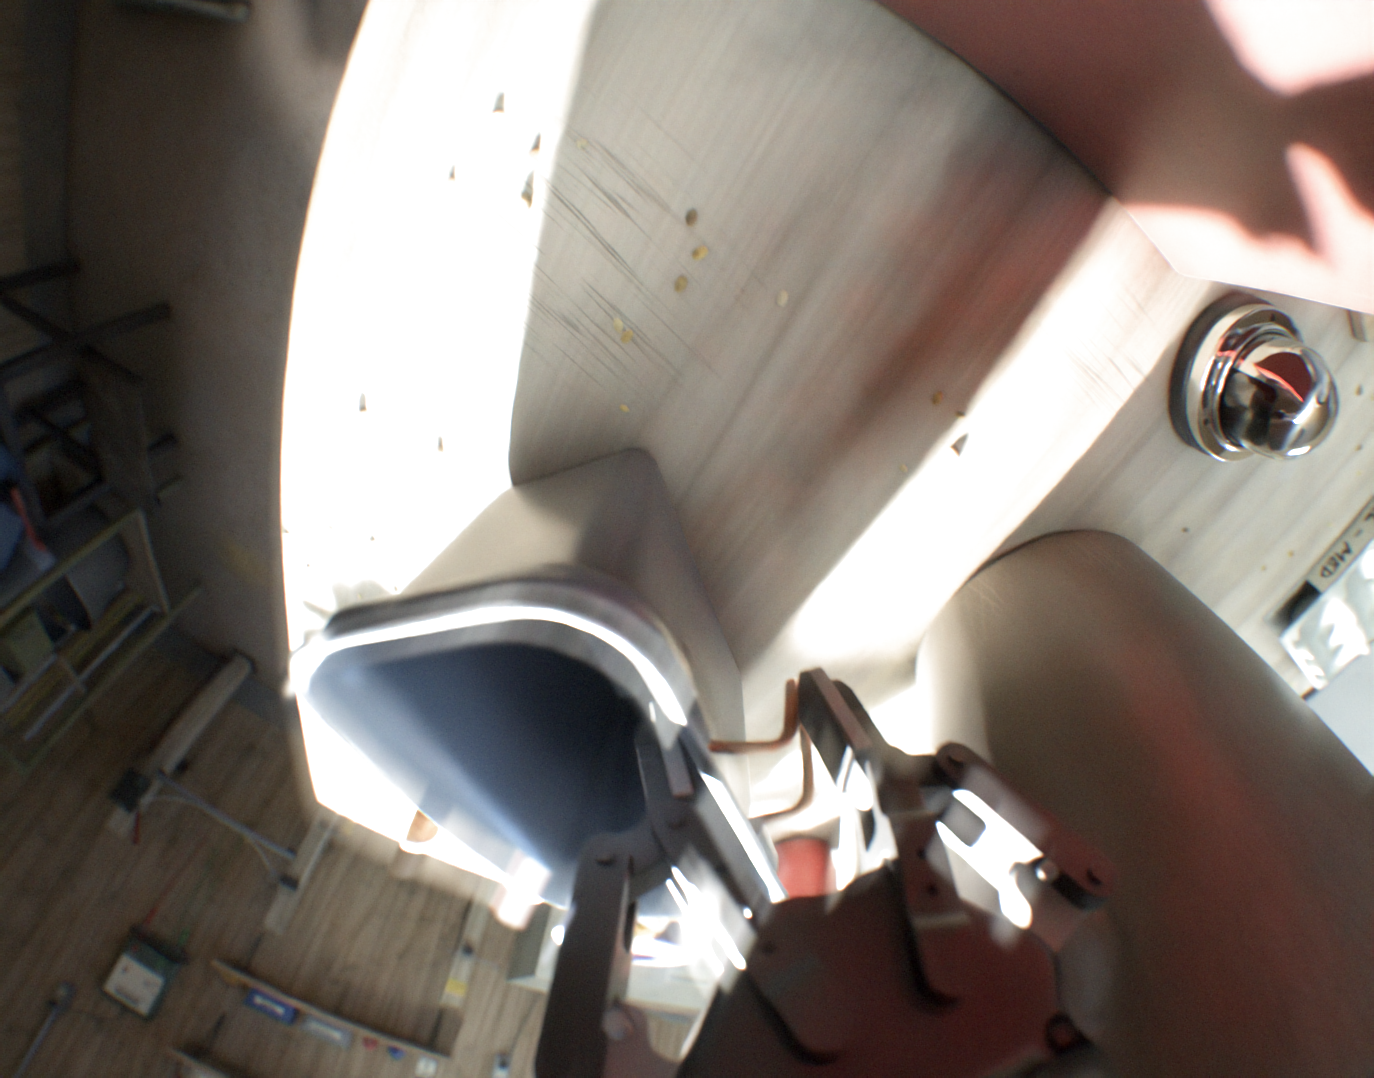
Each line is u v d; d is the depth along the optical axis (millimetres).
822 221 167
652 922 379
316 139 779
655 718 145
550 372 215
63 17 454
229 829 1479
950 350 187
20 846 924
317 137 777
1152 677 139
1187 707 122
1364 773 75
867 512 236
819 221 167
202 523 1482
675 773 127
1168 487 201
